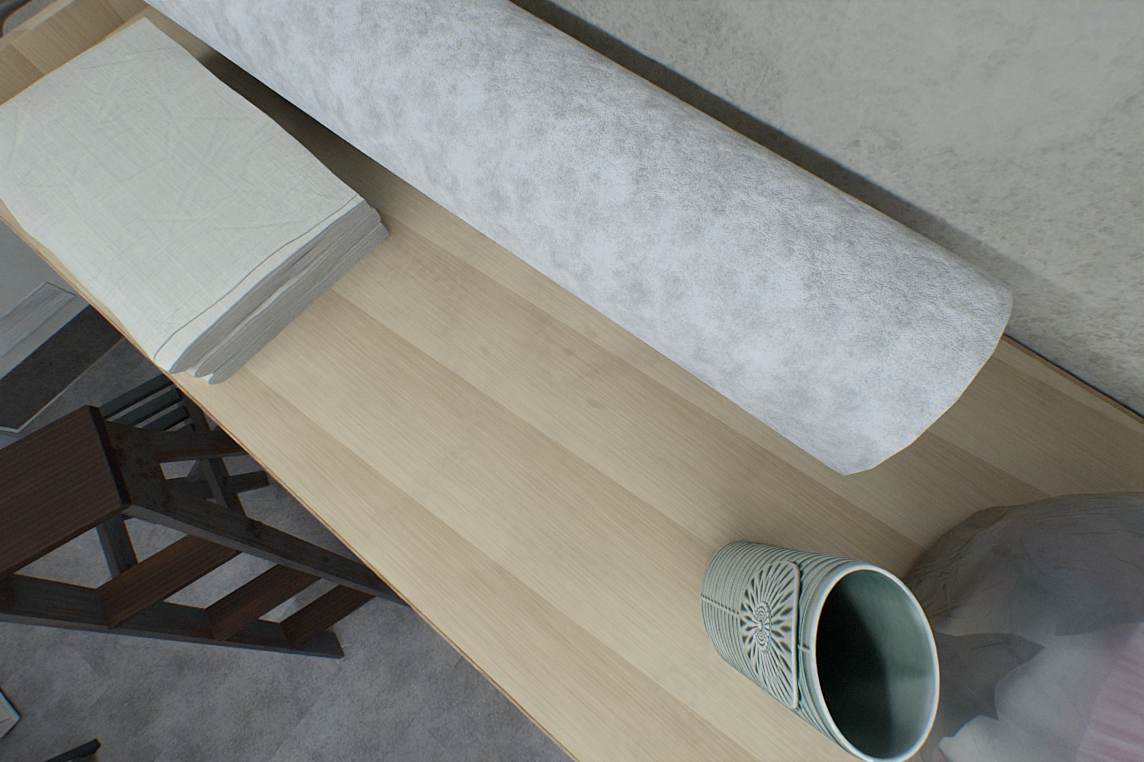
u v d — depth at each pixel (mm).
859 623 338
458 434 538
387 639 1812
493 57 447
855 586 333
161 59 594
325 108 541
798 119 538
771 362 406
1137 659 298
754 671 358
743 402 462
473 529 507
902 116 467
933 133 462
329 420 544
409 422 542
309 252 531
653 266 420
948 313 368
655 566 495
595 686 464
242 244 516
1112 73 355
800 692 282
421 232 616
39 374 1979
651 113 430
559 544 502
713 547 500
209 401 551
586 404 547
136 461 936
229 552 1091
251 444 536
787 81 513
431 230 616
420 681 1770
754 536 503
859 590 330
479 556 499
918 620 275
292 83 546
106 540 1141
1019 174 442
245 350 549
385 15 472
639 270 426
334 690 1763
